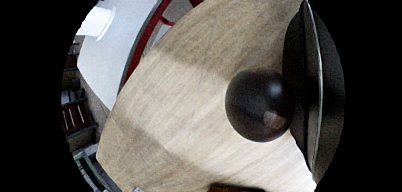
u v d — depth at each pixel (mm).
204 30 118
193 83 129
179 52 127
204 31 119
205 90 128
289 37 84
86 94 1407
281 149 121
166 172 156
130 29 204
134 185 188
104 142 182
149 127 148
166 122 141
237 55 117
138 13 196
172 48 127
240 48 115
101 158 206
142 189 183
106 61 229
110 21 208
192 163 144
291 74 84
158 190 171
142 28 205
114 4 206
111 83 233
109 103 243
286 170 122
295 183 121
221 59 120
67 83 1121
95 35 209
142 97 143
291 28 79
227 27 113
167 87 135
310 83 52
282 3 91
